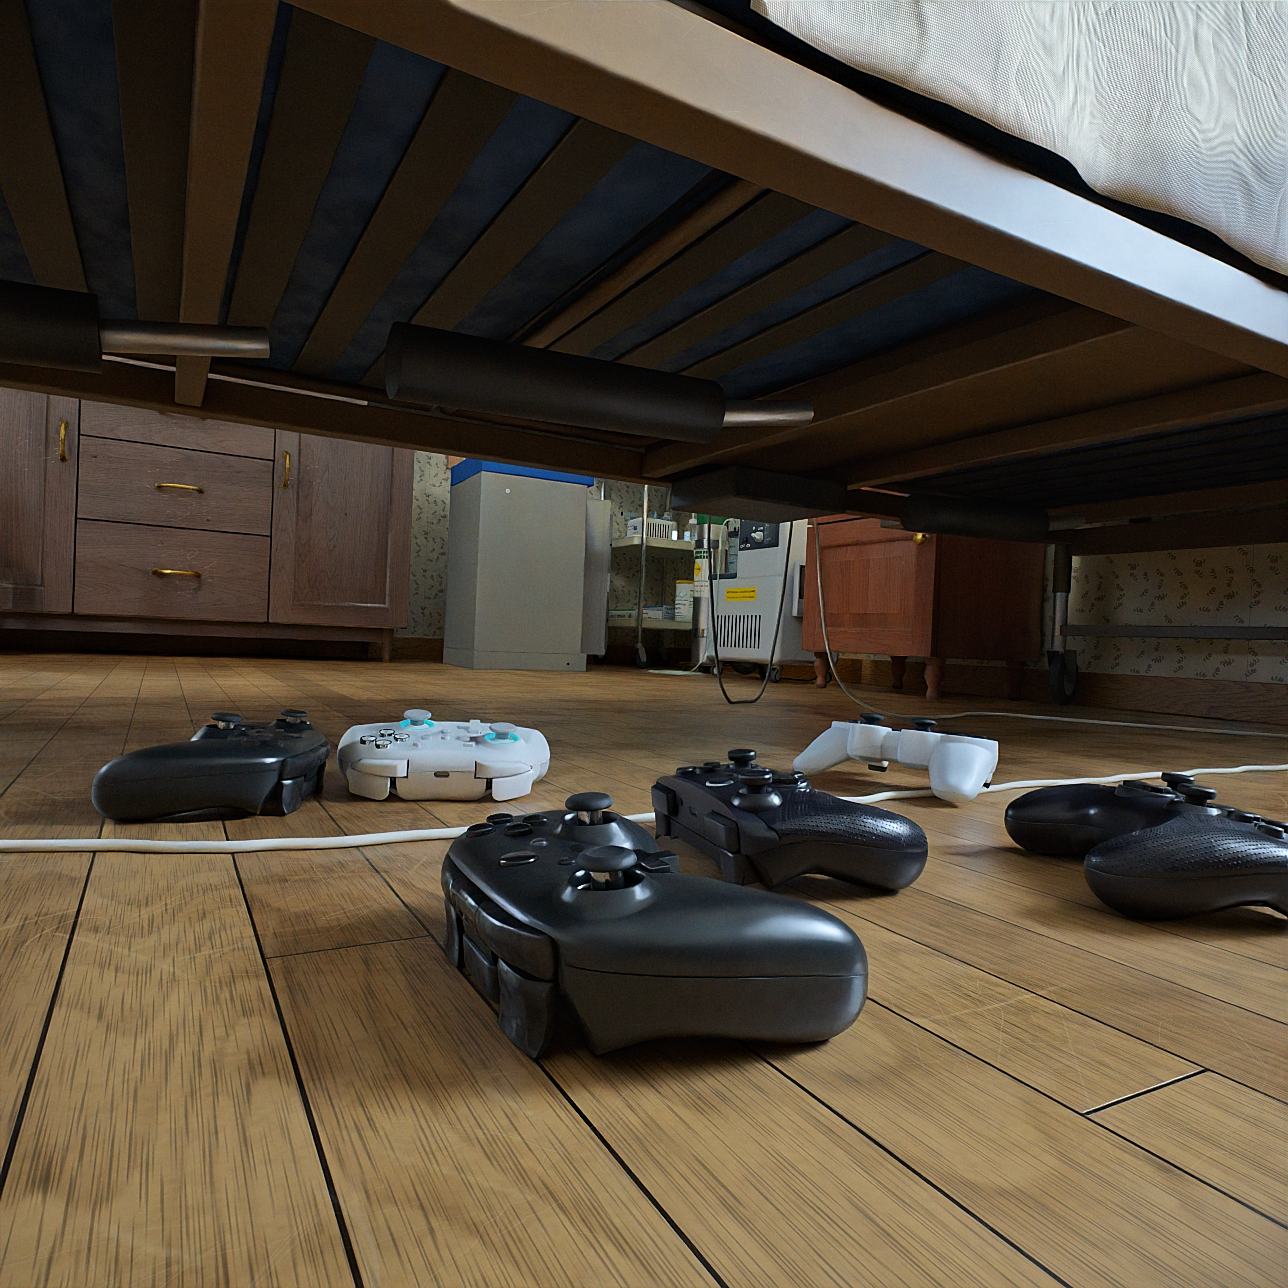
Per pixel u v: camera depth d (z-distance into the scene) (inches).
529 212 26.34
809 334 35.49
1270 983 12.24
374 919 13.07
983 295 31.53
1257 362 29.10
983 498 70.93
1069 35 21.19
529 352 27.73
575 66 15.48
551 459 51.68
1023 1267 6.34
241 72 16.46
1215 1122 8.47
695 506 52.39
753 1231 6.56
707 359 39.41
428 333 26.11
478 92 20.67
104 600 90.07
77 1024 9.40
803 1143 7.73
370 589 103.34
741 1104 8.32
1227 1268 6.46
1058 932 13.97
